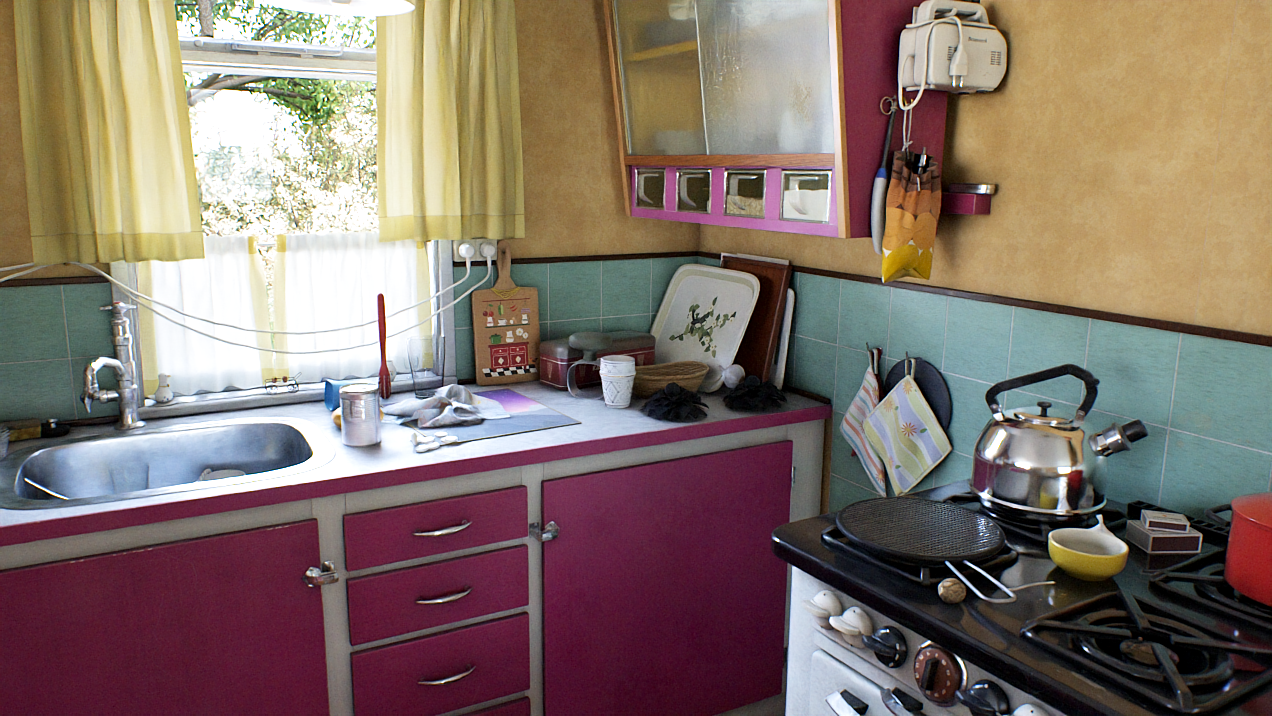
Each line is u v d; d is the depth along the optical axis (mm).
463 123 2088
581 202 2372
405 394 2188
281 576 1589
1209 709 901
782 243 2246
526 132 2268
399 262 2202
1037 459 1332
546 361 2264
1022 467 1340
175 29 1801
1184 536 1284
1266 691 945
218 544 1529
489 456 1732
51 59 1729
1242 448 1343
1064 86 1550
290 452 1920
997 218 1691
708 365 2267
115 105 1746
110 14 1721
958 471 1815
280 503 1583
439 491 1720
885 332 1957
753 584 2114
